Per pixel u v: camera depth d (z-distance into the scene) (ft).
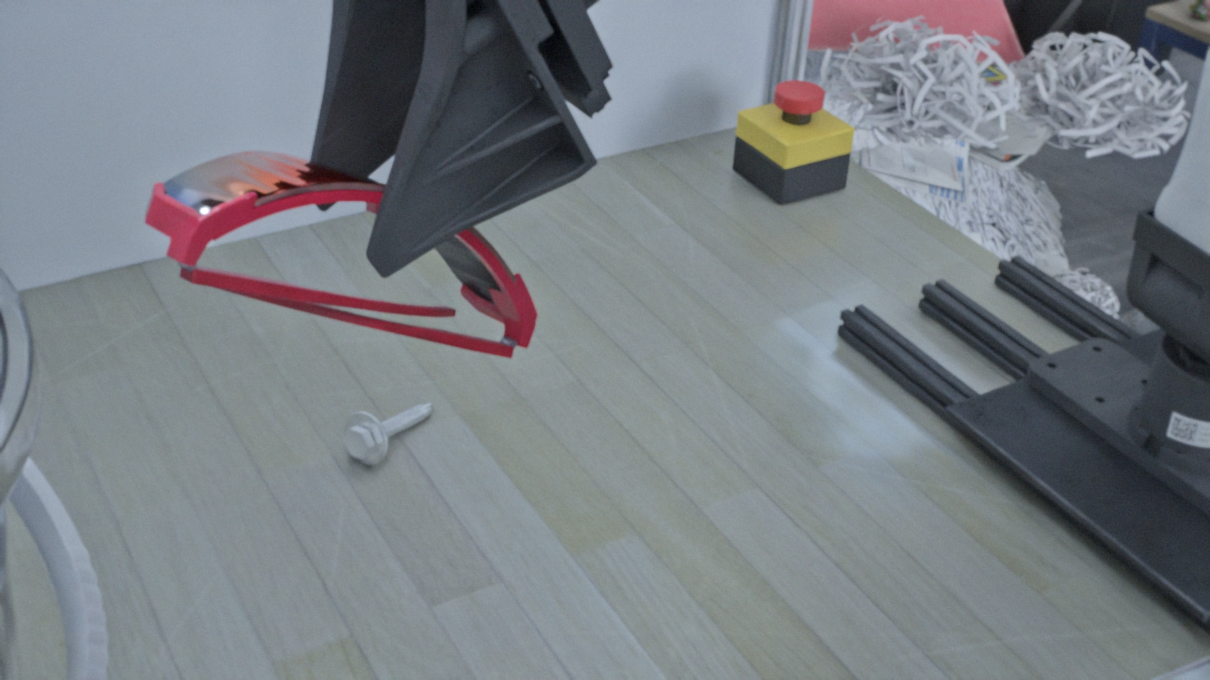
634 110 3.740
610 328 3.078
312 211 3.385
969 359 3.037
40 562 2.402
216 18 3.011
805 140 3.509
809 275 3.301
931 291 3.142
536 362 2.959
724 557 2.485
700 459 2.711
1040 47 6.771
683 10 3.651
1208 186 2.245
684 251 3.370
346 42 1.520
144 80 3.000
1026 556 2.520
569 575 2.430
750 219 3.515
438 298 3.150
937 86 5.929
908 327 3.132
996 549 2.532
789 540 2.529
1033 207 8.892
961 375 2.985
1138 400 2.733
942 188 7.063
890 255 3.395
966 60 5.985
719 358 3.000
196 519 2.509
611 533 2.524
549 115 1.433
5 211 2.991
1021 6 11.083
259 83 3.141
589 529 2.531
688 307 3.163
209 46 3.036
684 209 3.544
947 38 6.021
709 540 2.520
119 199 3.111
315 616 2.324
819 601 2.403
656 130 3.816
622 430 2.777
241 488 2.584
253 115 3.174
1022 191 8.876
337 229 3.387
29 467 1.846
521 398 2.851
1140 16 10.530
